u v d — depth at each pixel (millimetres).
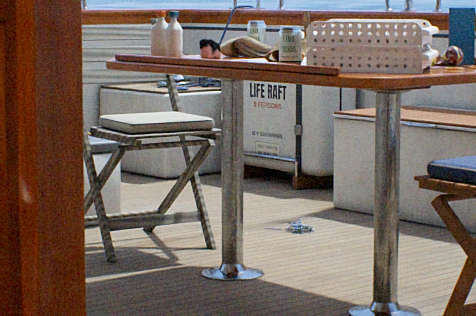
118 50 4840
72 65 1500
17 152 1511
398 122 3666
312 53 3473
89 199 4656
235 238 4252
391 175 3673
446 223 3292
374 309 3726
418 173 5235
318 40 3465
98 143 5184
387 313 3705
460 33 3824
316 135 6088
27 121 1483
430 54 3444
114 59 4157
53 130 1491
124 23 7002
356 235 4998
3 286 1572
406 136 5272
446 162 3333
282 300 3926
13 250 1537
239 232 4257
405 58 3650
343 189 5586
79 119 1514
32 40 1463
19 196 1512
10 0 1498
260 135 6403
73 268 1527
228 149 4218
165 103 6474
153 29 4140
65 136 1503
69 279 1524
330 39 3456
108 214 4864
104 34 4834
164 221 4672
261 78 3537
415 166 5245
